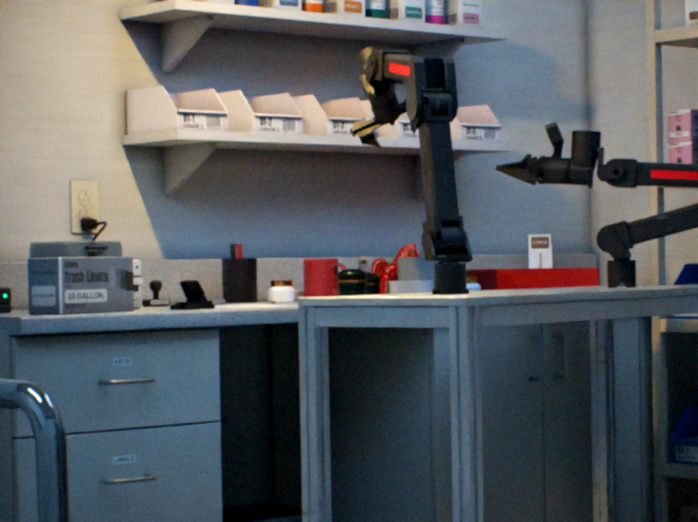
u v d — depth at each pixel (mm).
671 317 4477
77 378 3483
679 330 4431
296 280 4528
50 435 1541
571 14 5230
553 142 4056
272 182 4534
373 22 4460
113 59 4237
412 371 4130
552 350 4321
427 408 4096
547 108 5165
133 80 4272
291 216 4573
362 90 4724
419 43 4809
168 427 3617
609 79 5216
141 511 3576
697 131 4441
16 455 3403
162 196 4323
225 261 4275
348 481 4300
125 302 3644
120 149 4248
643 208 5134
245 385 4479
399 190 4805
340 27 4454
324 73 4643
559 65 5197
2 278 4001
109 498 3528
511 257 5011
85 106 4188
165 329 3635
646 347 4537
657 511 4491
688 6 4509
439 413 4086
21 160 4080
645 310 3766
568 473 4355
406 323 3375
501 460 4211
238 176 4467
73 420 3477
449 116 3618
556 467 4328
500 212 5044
